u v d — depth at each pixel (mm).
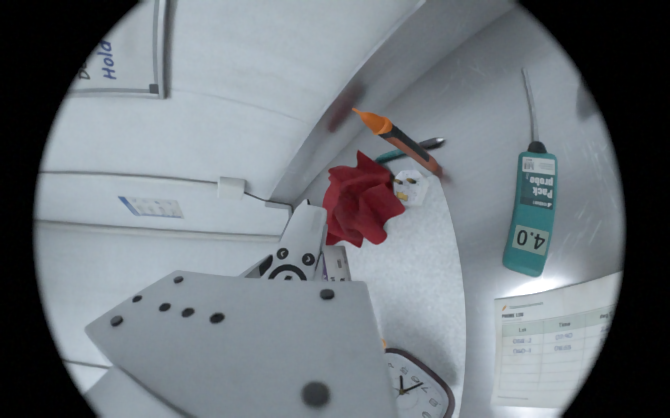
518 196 106
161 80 147
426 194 218
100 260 453
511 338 106
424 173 223
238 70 198
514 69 87
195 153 349
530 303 98
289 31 155
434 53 162
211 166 413
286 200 608
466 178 172
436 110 197
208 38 128
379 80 223
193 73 171
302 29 155
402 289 242
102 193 311
